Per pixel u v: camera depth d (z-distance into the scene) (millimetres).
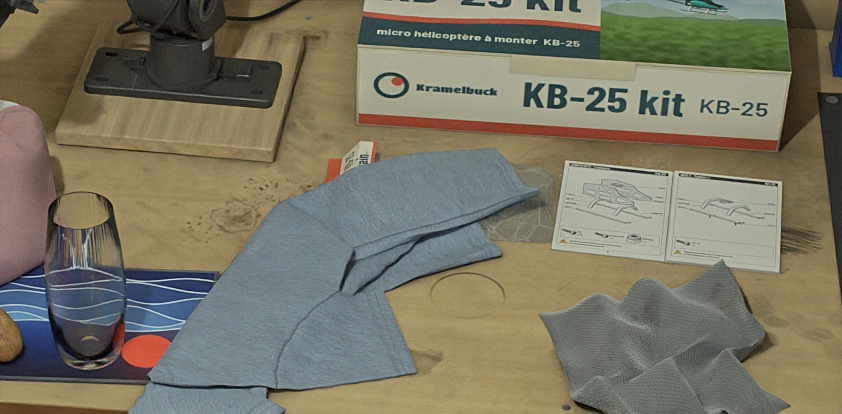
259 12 2551
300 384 2055
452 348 2106
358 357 2089
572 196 2294
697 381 2057
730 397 2047
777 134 2352
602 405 2030
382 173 2254
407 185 2242
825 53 2518
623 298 2171
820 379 2087
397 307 2151
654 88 2329
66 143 2338
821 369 2098
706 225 2260
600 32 2353
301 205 2254
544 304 2160
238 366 2055
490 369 2084
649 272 2203
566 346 2110
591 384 2029
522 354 2102
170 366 2046
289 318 2099
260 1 2569
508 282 2185
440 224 2214
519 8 2385
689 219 2267
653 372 2036
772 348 2119
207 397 2033
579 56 2316
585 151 2358
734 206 2286
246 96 2371
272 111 2368
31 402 2032
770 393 2064
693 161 2350
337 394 2052
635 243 2237
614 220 2265
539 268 2203
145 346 2092
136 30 2455
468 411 2039
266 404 2023
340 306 2125
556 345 2111
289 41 2474
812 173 2339
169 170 2312
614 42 2339
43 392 2042
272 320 2099
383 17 2364
